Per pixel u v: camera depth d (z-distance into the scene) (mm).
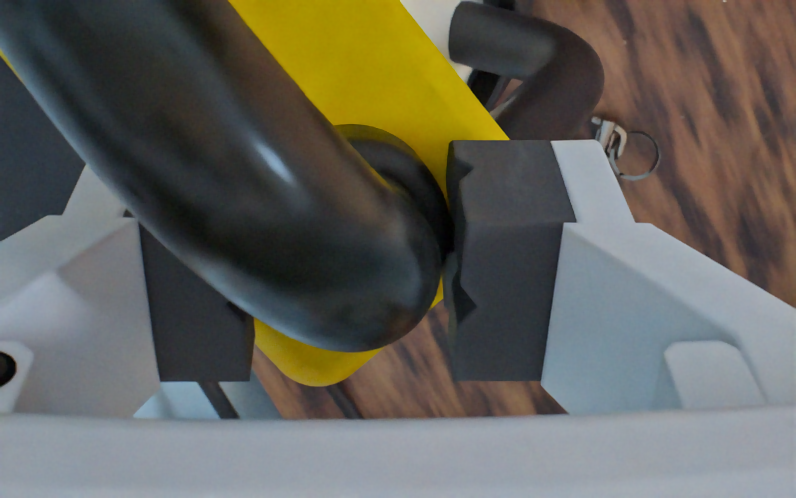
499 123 259
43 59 51
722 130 407
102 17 50
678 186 421
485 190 85
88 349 71
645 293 75
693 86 402
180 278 78
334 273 60
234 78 54
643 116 413
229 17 56
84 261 69
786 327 70
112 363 75
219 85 53
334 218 58
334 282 60
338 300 61
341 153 60
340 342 66
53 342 67
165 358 82
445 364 491
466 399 497
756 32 387
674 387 64
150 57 51
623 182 427
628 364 79
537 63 328
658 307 75
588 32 404
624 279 77
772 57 390
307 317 61
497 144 93
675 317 73
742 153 408
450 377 494
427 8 332
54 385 68
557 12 404
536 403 487
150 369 80
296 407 531
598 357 82
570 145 94
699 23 392
